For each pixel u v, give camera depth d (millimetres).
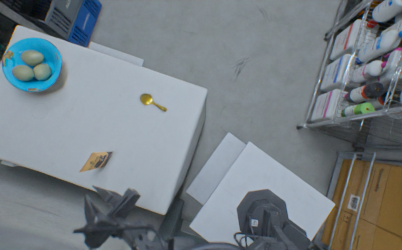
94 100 1020
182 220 1746
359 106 1173
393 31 1157
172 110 1013
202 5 1952
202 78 1894
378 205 1396
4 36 1708
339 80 1490
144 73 1029
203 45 1920
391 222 1310
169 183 984
